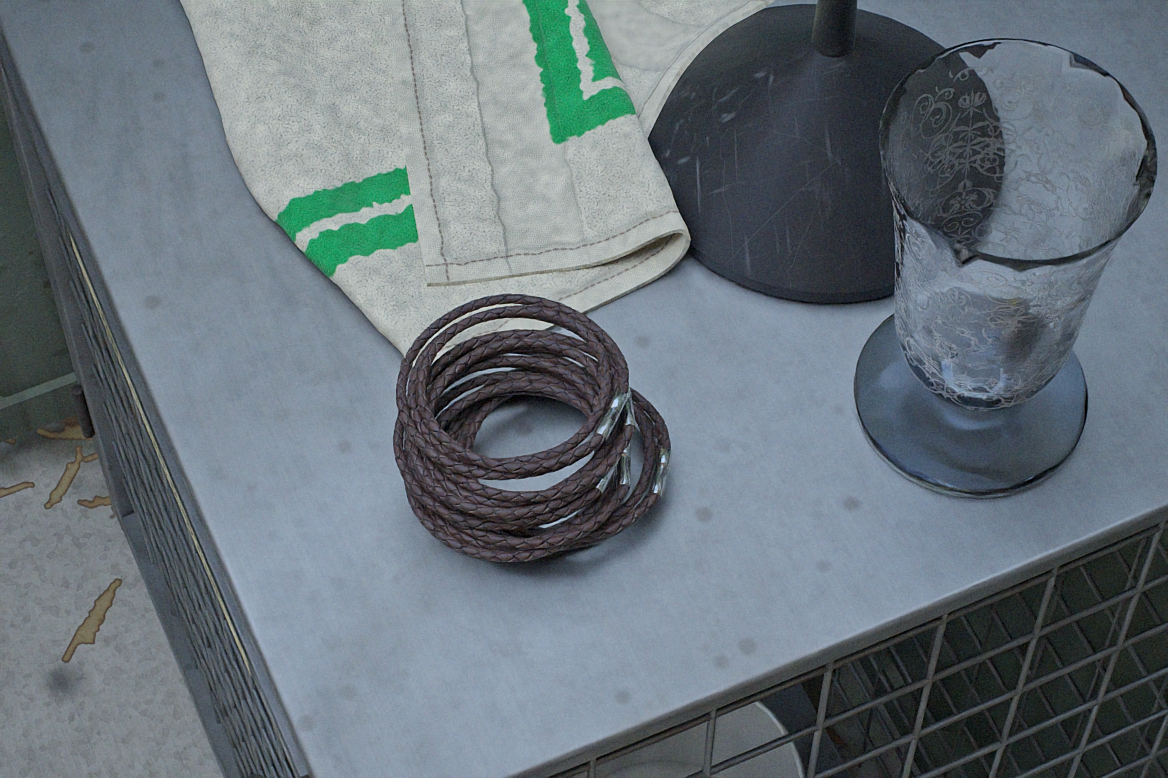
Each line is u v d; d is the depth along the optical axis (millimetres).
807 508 946
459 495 909
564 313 938
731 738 1685
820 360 980
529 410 968
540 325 984
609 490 925
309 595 927
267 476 953
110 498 2123
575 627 921
